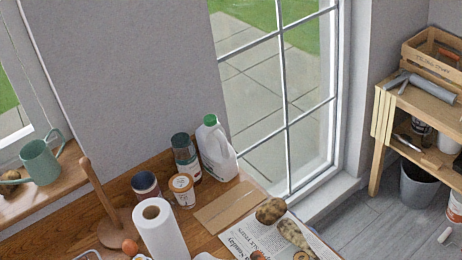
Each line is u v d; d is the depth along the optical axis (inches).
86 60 36.98
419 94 64.73
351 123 77.74
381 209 82.64
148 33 39.64
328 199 81.65
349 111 76.58
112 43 37.80
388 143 72.22
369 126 76.87
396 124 84.71
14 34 37.72
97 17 35.58
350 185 83.54
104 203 40.64
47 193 40.94
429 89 63.36
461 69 68.00
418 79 64.99
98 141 42.08
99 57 37.67
